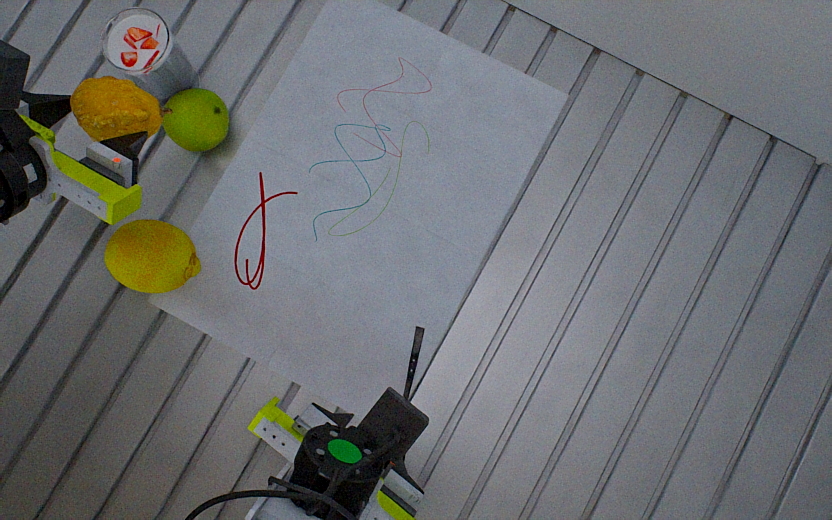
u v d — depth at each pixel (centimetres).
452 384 83.6
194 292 85.6
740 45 75.6
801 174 87.2
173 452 82.7
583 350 84.0
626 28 83.2
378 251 86.2
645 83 89.3
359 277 85.7
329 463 55.1
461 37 90.6
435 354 84.3
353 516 53.8
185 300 85.5
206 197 87.6
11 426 83.4
